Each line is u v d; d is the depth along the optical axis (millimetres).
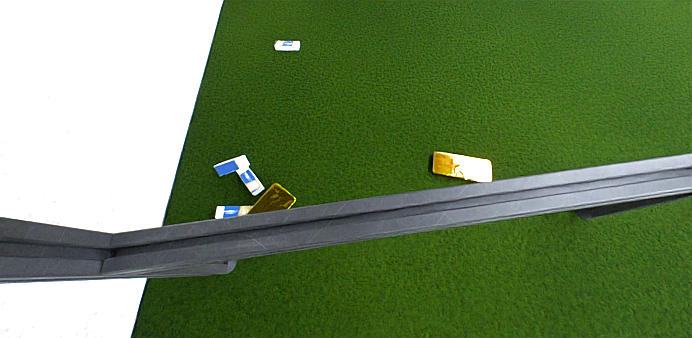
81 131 307
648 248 387
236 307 357
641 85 555
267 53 630
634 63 590
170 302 361
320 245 211
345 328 342
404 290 364
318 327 343
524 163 463
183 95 511
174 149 466
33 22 271
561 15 688
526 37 644
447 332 338
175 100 485
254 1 748
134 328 359
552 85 559
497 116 519
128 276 217
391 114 526
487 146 483
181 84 509
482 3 723
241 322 348
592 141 485
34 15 272
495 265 378
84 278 191
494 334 336
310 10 720
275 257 389
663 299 353
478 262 381
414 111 529
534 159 467
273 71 597
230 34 671
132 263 186
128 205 358
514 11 701
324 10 719
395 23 683
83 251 181
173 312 355
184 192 446
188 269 278
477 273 373
